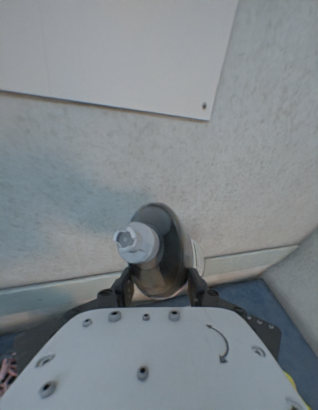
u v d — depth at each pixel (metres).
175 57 0.136
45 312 0.466
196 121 0.181
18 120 0.143
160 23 0.120
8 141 0.152
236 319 0.077
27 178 0.181
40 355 0.053
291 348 0.544
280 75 0.169
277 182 0.297
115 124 0.164
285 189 0.320
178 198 0.263
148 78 0.141
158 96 0.153
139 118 0.165
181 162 0.215
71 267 0.331
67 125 0.154
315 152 0.265
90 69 0.128
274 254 0.570
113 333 0.062
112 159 0.189
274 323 0.593
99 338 0.060
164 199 0.257
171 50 0.132
